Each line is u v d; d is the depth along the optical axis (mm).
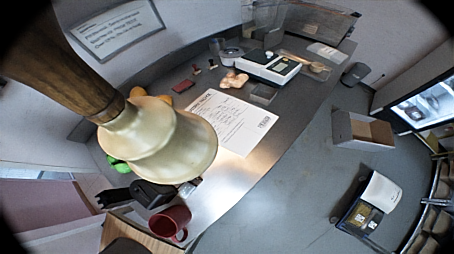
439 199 588
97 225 854
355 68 1199
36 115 213
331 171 1120
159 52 446
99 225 886
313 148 1219
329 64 530
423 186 881
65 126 328
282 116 426
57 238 416
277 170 1164
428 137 1007
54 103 251
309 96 454
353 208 807
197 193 349
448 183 652
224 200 339
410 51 637
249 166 372
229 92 474
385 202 677
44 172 1231
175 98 479
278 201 1056
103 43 254
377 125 1142
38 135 244
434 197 672
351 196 1002
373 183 823
